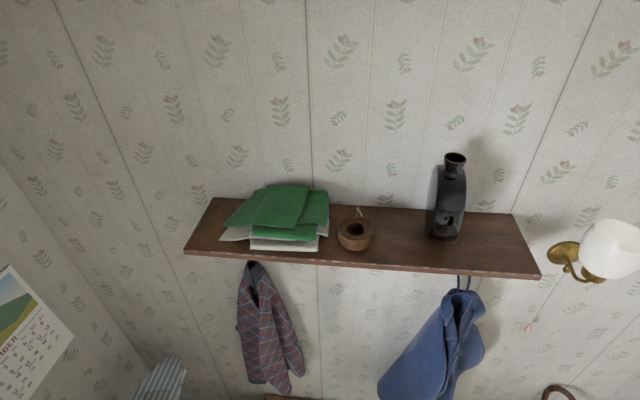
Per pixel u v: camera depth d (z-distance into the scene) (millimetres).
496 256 782
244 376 1720
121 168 953
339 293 1197
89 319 1368
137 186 989
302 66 721
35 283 1124
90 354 1383
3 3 707
